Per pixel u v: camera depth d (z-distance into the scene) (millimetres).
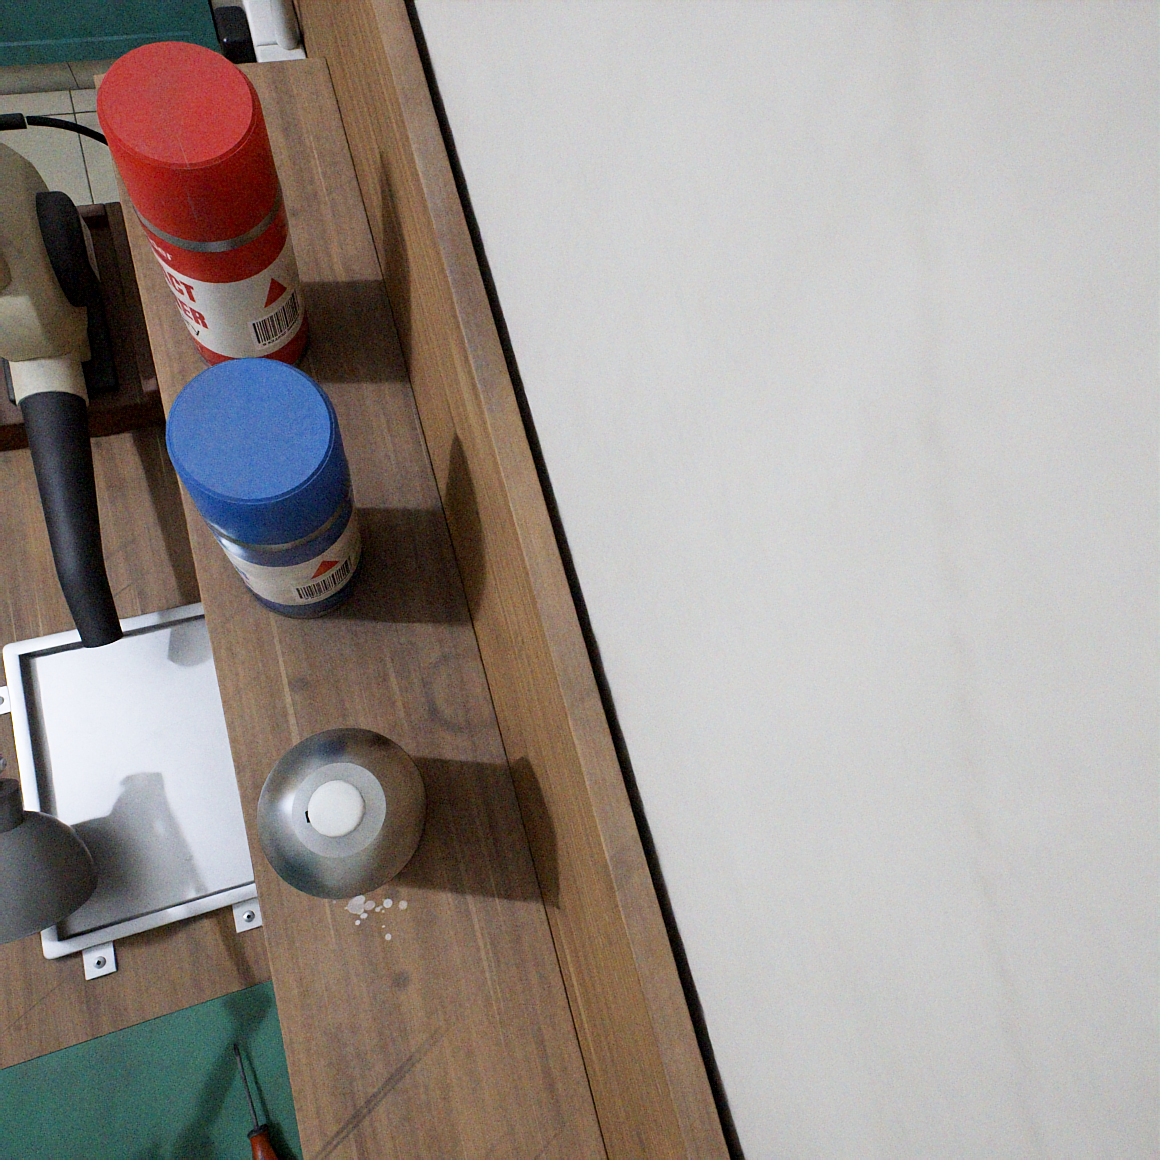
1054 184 105
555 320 311
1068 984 134
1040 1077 145
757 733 221
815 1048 232
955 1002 164
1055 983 136
